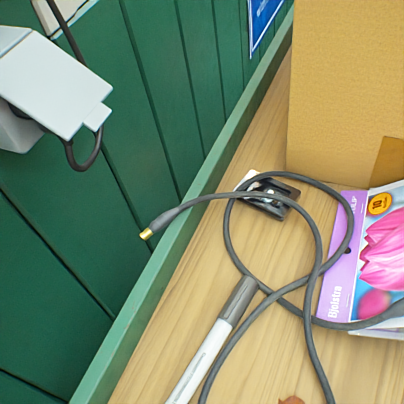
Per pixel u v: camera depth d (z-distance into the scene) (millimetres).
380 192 371
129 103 522
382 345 305
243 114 446
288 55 559
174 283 362
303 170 409
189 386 293
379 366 296
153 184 640
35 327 458
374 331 295
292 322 325
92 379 285
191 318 339
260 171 432
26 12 343
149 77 552
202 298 349
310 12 279
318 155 384
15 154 371
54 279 469
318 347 310
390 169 364
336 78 312
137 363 322
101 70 455
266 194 385
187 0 598
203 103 748
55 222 445
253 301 341
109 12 443
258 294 344
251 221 393
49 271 457
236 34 817
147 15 512
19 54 276
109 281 587
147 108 567
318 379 296
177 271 369
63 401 564
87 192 485
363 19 269
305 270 352
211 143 840
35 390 488
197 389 303
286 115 483
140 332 329
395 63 285
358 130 344
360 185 396
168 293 357
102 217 529
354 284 324
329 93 325
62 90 282
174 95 633
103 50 450
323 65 308
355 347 307
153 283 329
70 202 461
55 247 458
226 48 786
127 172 559
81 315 541
